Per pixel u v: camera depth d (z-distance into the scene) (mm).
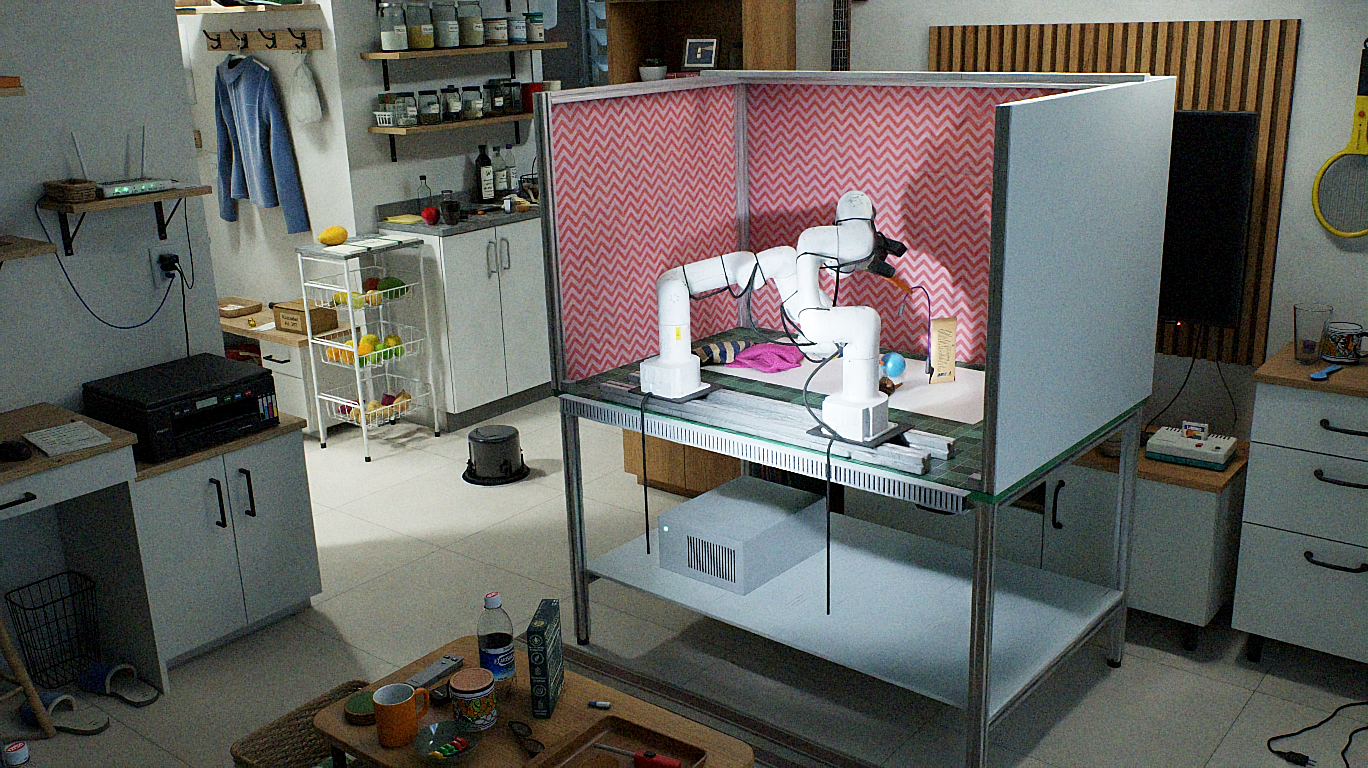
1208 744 3011
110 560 3400
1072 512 3494
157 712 3312
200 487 3448
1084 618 3158
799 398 3223
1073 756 2982
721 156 3758
